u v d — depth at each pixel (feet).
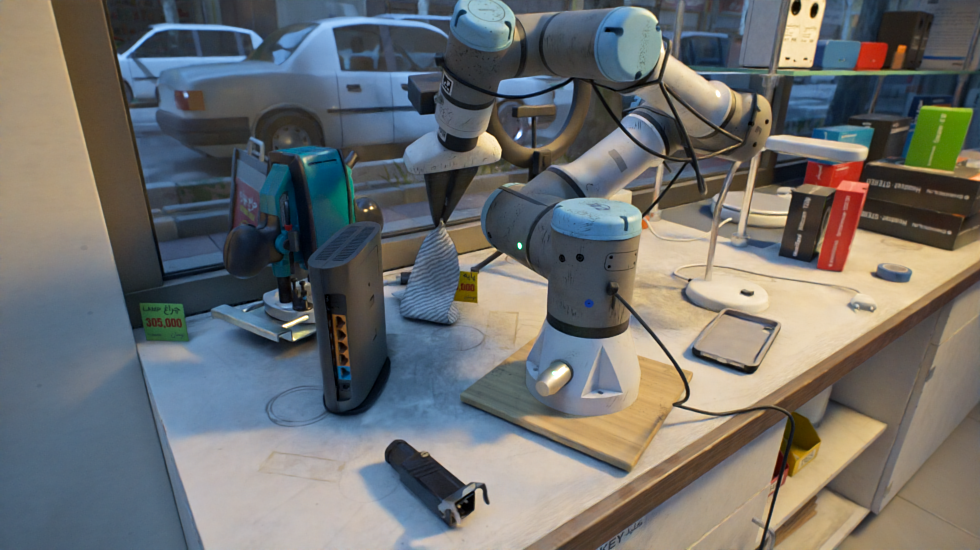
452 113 2.022
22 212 1.965
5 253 1.972
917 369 3.890
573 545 1.503
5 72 1.825
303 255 2.390
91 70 2.135
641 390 2.066
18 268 2.008
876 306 2.851
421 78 2.265
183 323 2.383
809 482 3.538
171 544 2.699
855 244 3.880
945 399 4.573
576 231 1.757
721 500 2.245
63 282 2.103
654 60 1.681
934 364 3.880
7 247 1.970
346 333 1.815
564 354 1.903
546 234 1.914
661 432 1.909
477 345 2.440
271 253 2.265
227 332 2.496
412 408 2.004
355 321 1.837
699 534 2.217
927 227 3.866
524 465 1.742
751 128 2.025
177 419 1.913
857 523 4.270
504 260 3.427
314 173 2.299
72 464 2.320
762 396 2.125
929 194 3.815
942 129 3.813
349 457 1.758
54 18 1.862
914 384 3.947
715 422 1.967
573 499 1.614
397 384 2.144
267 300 2.484
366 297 1.922
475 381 2.176
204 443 1.802
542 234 1.930
